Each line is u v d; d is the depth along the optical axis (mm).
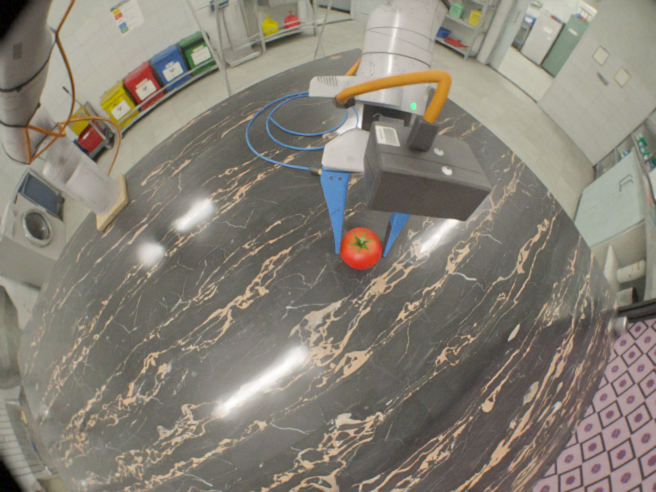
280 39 2211
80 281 290
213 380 267
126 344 265
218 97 1708
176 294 305
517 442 233
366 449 244
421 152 109
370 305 316
